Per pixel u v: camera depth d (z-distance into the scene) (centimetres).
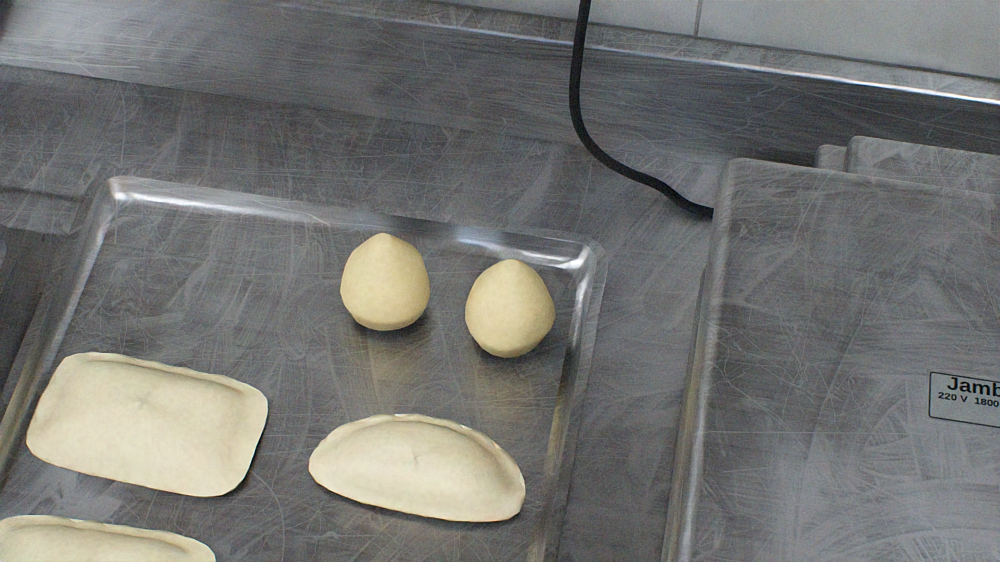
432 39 113.2
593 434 105.0
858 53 110.2
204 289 110.9
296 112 120.6
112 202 114.8
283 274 111.7
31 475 102.2
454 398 106.1
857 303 87.9
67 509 100.9
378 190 116.4
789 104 112.2
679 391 107.0
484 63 114.2
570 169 117.9
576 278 111.9
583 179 117.3
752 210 91.6
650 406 106.3
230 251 112.8
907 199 92.2
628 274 112.5
